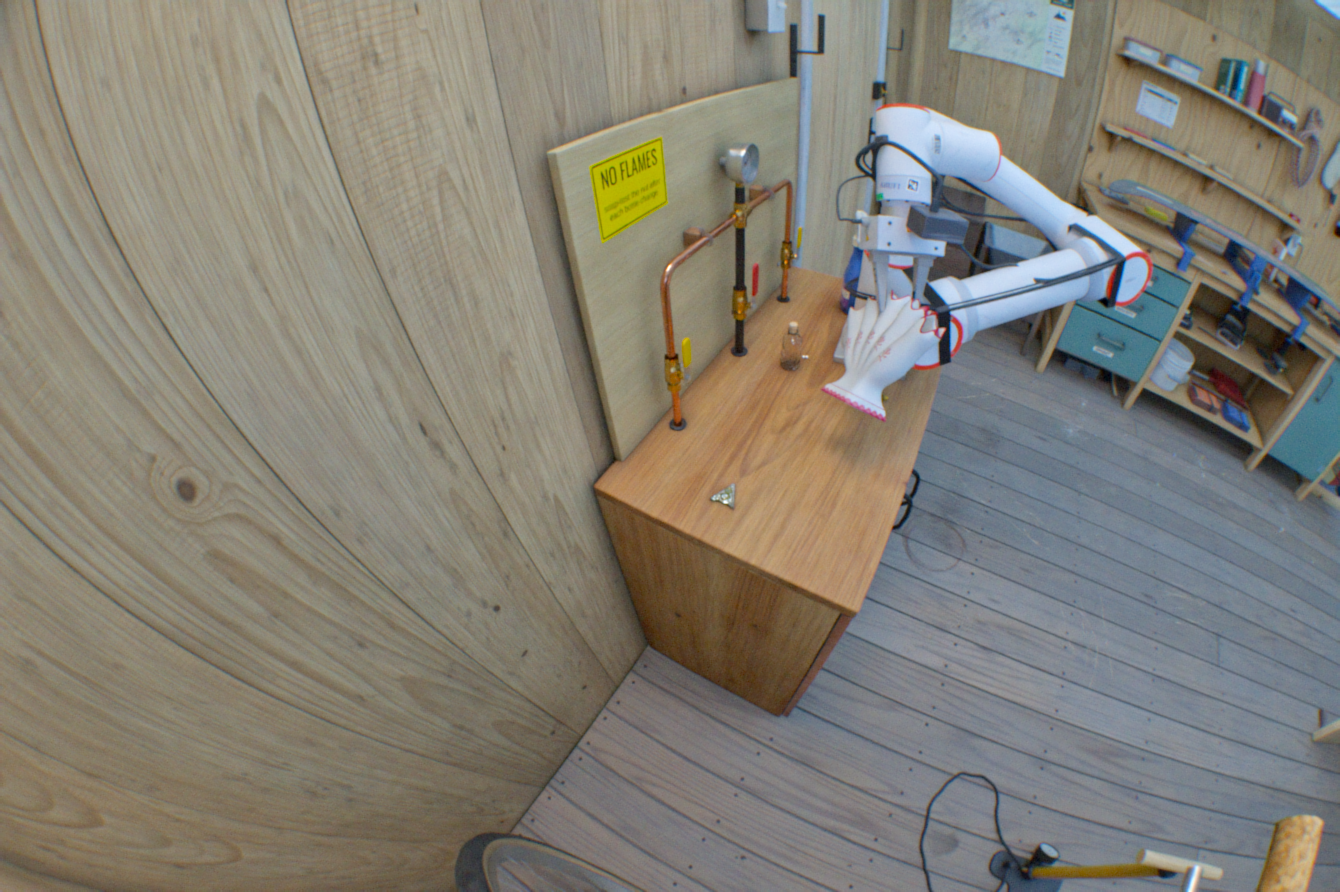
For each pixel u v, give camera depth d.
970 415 1.906
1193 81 0.929
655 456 0.817
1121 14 1.037
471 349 0.488
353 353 0.368
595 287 0.587
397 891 0.630
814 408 0.867
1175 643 1.078
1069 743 0.983
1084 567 1.358
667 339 0.720
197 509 0.271
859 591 0.622
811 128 1.065
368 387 0.394
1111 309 1.630
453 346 0.465
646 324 0.720
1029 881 0.738
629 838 0.998
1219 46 0.783
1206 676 0.956
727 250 0.858
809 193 1.212
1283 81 0.614
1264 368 1.270
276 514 0.342
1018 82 1.603
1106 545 1.397
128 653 0.217
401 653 0.529
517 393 0.574
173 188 0.185
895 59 1.586
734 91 0.682
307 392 0.340
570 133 0.478
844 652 1.306
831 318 1.061
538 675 0.863
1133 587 1.262
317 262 0.308
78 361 0.160
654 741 1.179
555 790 1.092
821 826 0.980
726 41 0.633
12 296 0.101
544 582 0.774
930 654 1.263
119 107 0.123
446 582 0.569
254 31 0.177
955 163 0.551
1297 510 1.237
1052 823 0.840
